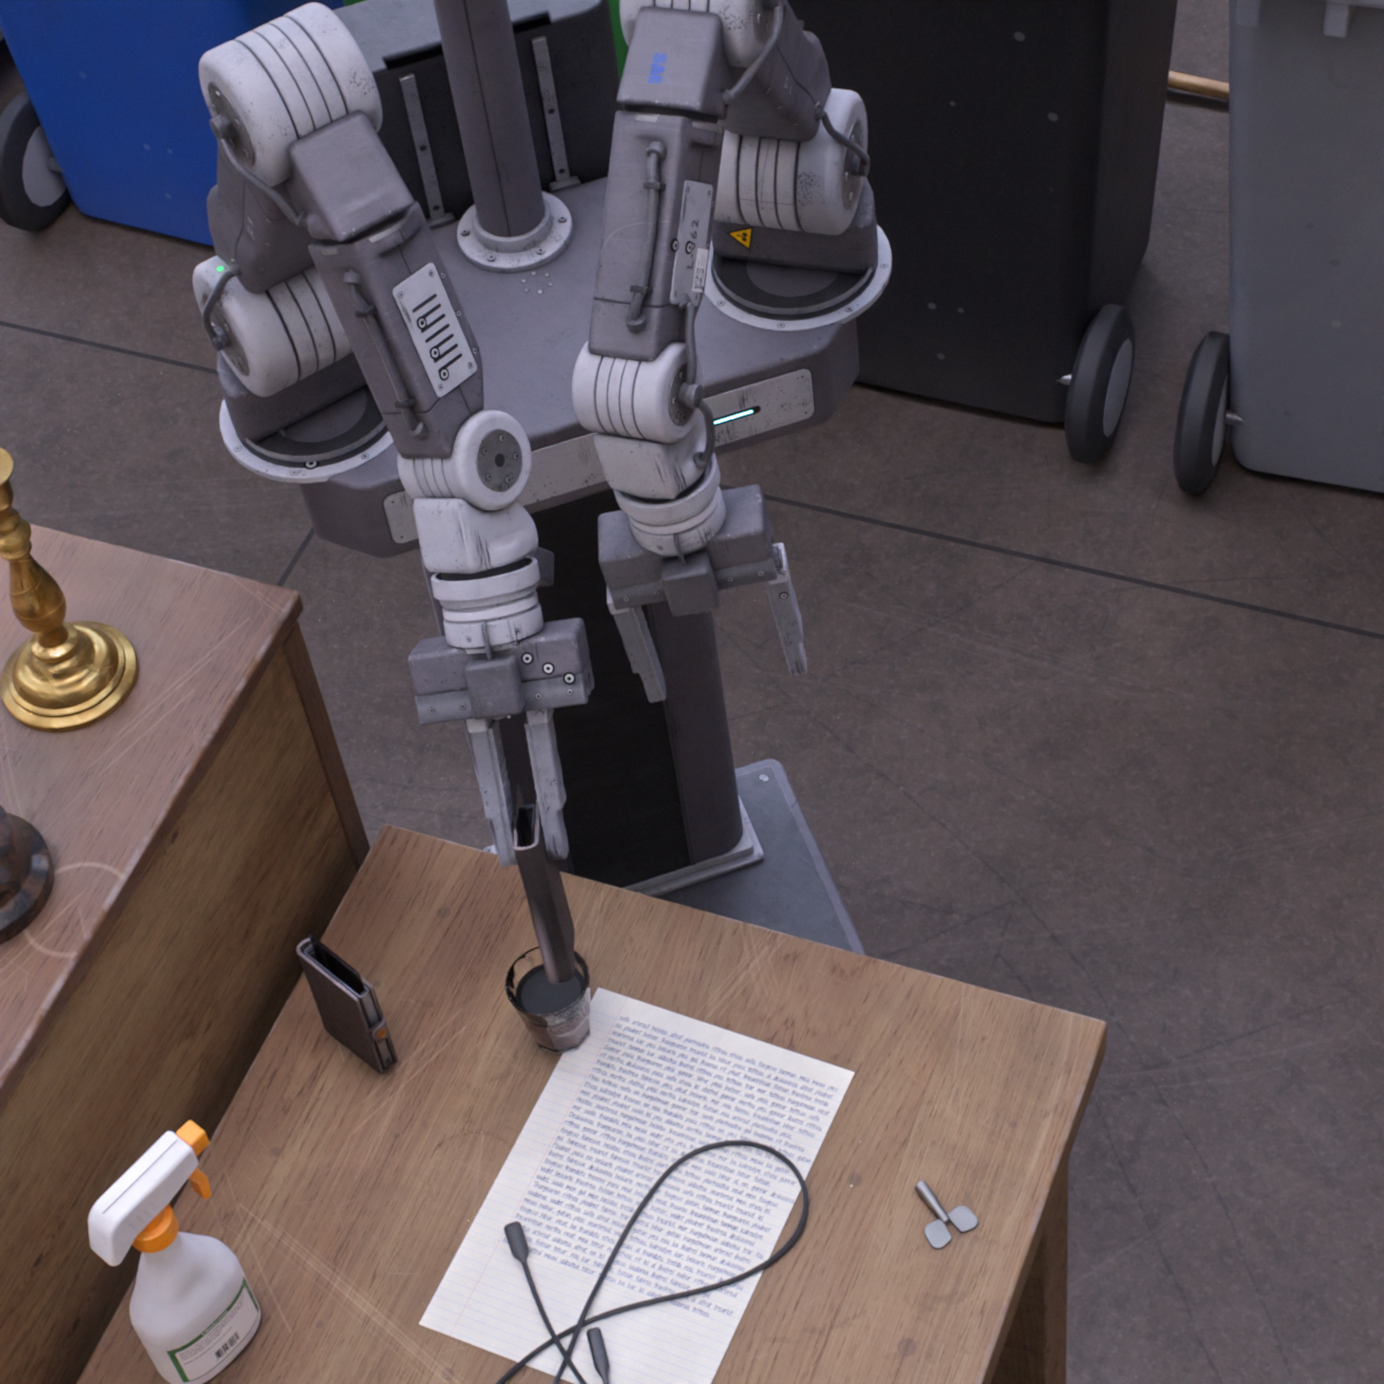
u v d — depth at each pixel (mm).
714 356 2106
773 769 3058
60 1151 1951
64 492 3755
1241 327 3382
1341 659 3390
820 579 3542
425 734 3444
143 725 2026
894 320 3604
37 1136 1915
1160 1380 2843
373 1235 2054
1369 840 3225
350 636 3553
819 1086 2097
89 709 2030
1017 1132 2060
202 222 3970
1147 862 3233
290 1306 2025
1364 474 3505
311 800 2202
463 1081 2129
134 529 3702
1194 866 3224
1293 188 3184
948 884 3239
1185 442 3443
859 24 3243
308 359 2003
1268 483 3575
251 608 2087
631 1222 2036
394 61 2212
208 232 3982
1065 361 3553
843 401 3731
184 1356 1952
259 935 2170
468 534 1812
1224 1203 2958
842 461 3664
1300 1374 2833
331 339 2006
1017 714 3382
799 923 2930
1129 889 3213
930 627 3478
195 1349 1954
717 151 1792
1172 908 3191
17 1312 1946
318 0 3816
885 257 2154
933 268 3505
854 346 2160
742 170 2038
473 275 2185
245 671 2050
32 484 3770
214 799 2046
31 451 3809
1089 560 3522
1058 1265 2312
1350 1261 2905
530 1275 2013
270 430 2084
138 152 3906
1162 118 3650
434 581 1843
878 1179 2046
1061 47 3159
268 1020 2221
